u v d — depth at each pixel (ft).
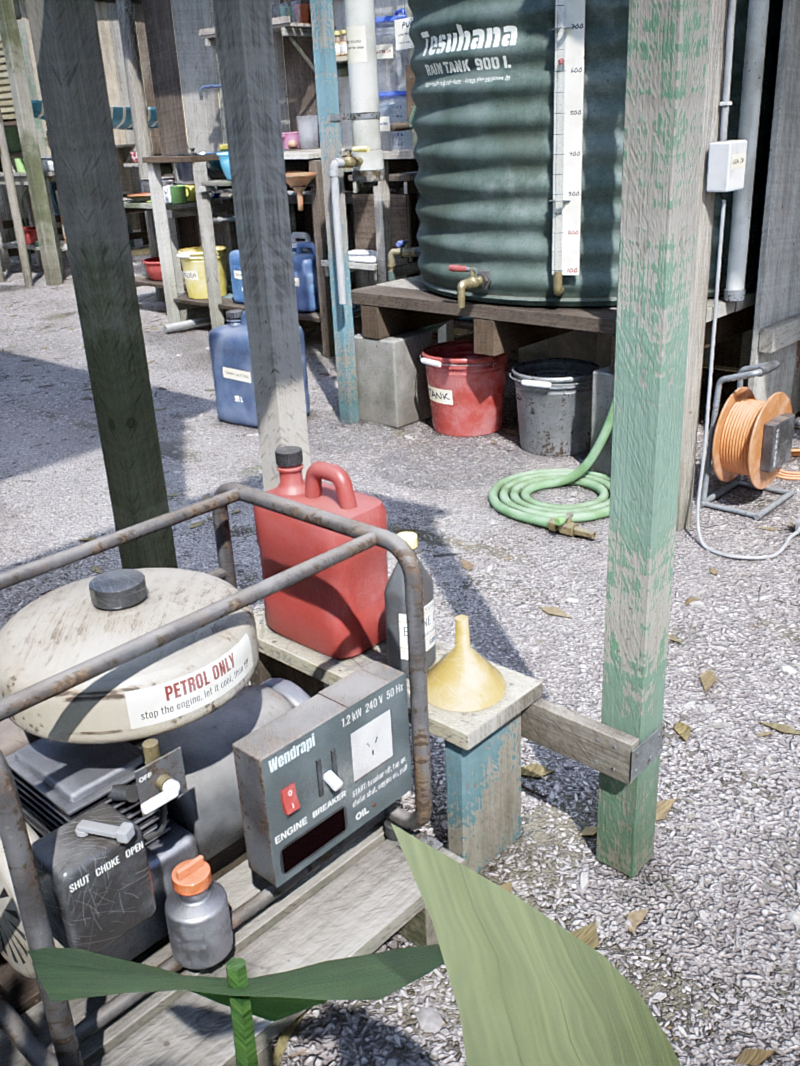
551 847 4.900
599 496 9.052
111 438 5.893
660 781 5.336
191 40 18.309
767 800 5.150
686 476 8.279
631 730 4.382
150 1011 3.701
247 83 4.745
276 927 4.043
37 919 2.899
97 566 8.339
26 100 22.496
